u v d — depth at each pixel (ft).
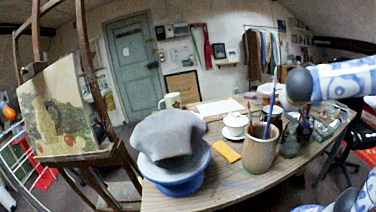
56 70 1.156
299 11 6.026
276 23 7.339
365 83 0.190
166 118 1.099
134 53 7.314
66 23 5.665
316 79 0.487
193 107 2.869
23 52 3.755
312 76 0.520
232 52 7.898
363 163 1.314
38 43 1.020
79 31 1.178
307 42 7.604
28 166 4.137
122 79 7.752
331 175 2.085
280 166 1.059
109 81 7.648
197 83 8.282
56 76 1.174
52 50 6.094
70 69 1.187
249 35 6.705
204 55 7.754
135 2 6.114
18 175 3.104
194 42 7.298
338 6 2.338
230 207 2.767
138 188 2.180
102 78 7.506
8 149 2.912
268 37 6.287
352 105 1.801
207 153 1.063
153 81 8.077
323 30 5.814
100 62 6.862
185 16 6.839
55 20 4.634
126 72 7.638
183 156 1.083
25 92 1.121
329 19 4.107
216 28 7.287
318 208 0.735
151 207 0.972
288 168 0.995
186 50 7.627
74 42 6.322
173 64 7.846
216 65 8.166
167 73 7.998
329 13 3.603
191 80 8.213
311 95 0.549
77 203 3.102
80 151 1.446
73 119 1.335
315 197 1.884
